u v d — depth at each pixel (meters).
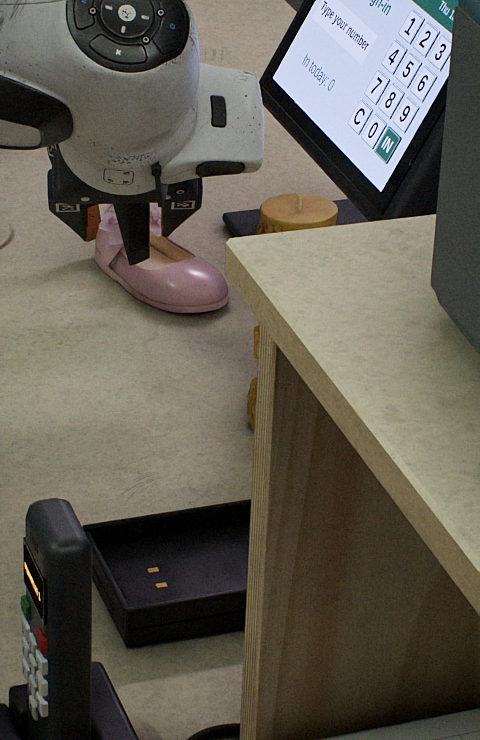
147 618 1.229
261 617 0.960
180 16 1.259
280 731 0.995
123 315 1.591
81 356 1.534
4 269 1.648
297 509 0.939
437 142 1.486
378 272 0.867
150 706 1.194
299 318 0.830
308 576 0.958
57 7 1.249
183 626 1.241
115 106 1.272
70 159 1.387
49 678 1.054
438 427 0.763
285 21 2.142
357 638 0.984
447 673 1.013
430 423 0.765
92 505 1.367
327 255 0.878
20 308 1.594
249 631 0.976
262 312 0.857
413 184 1.495
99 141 1.333
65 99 1.283
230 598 1.243
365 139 1.554
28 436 1.437
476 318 0.784
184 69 1.269
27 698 1.102
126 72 1.244
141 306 1.604
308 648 0.977
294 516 0.940
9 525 1.344
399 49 1.553
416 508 0.732
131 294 1.620
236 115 1.394
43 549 1.025
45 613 1.037
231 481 1.399
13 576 1.296
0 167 1.810
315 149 1.614
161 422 1.460
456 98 0.781
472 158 0.772
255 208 1.760
